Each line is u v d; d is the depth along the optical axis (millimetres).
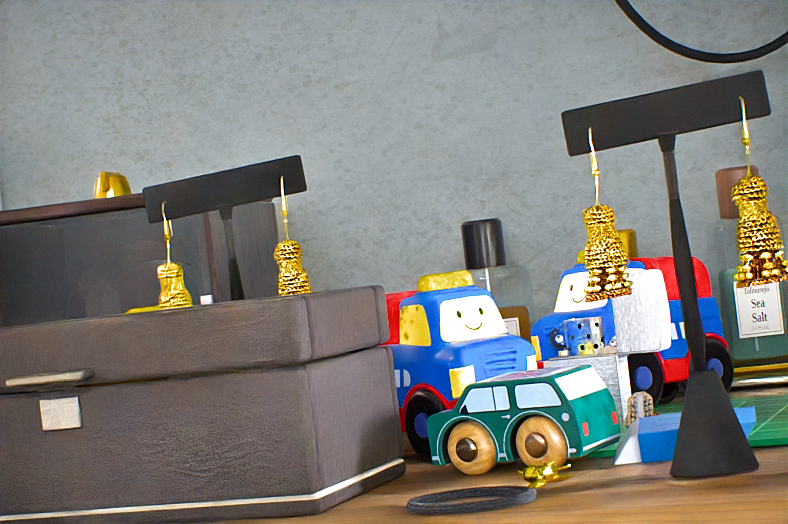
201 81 1184
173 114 1191
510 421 720
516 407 717
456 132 1133
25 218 987
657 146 1095
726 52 1079
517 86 1119
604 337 859
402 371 812
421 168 1141
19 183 1229
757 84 651
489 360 782
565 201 1114
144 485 693
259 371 673
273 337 668
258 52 1170
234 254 814
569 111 654
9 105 1228
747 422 699
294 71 1163
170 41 1189
